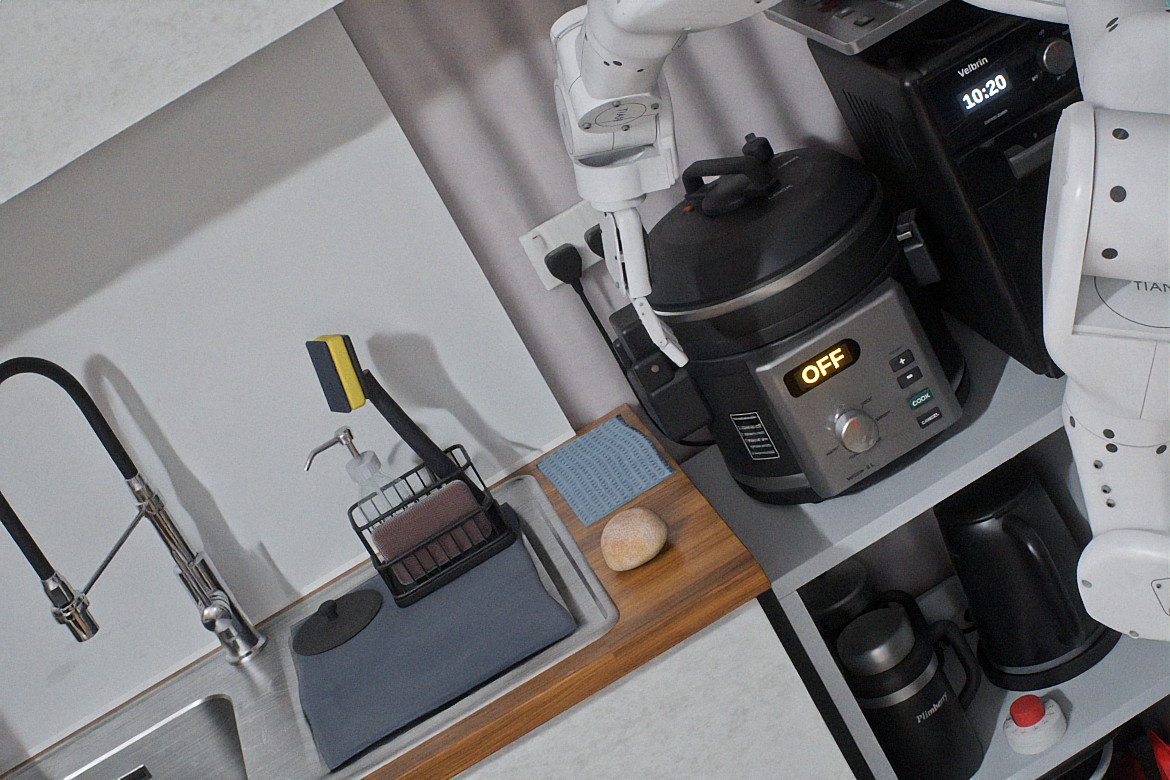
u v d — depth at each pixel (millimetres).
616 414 2582
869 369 2275
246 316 2462
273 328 2473
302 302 2472
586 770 2171
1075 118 1307
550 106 2490
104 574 2510
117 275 2415
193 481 2503
